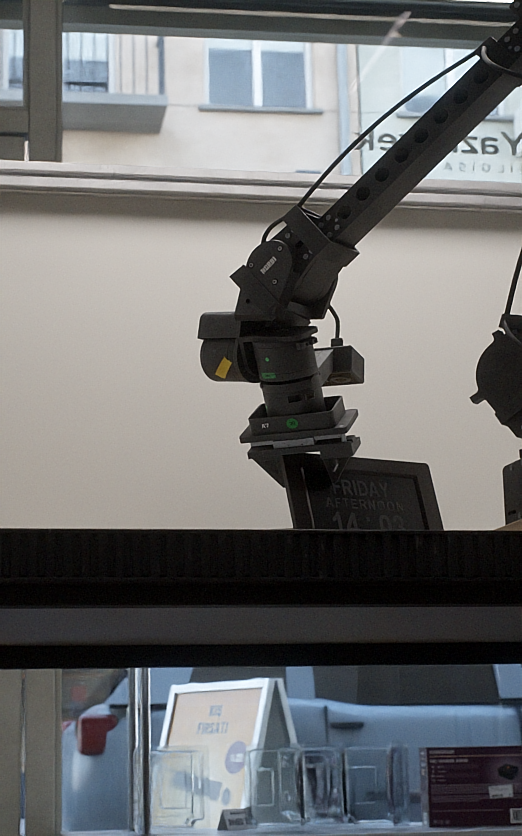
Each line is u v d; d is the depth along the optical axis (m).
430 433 2.466
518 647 2.377
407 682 7.188
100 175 2.427
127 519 2.357
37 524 2.333
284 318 1.694
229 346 1.721
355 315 2.485
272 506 2.399
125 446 2.379
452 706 7.161
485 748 3.564
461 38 4.380
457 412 2.481
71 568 1.286
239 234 2.480
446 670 7.241
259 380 1.741
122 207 2.456
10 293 2.397
